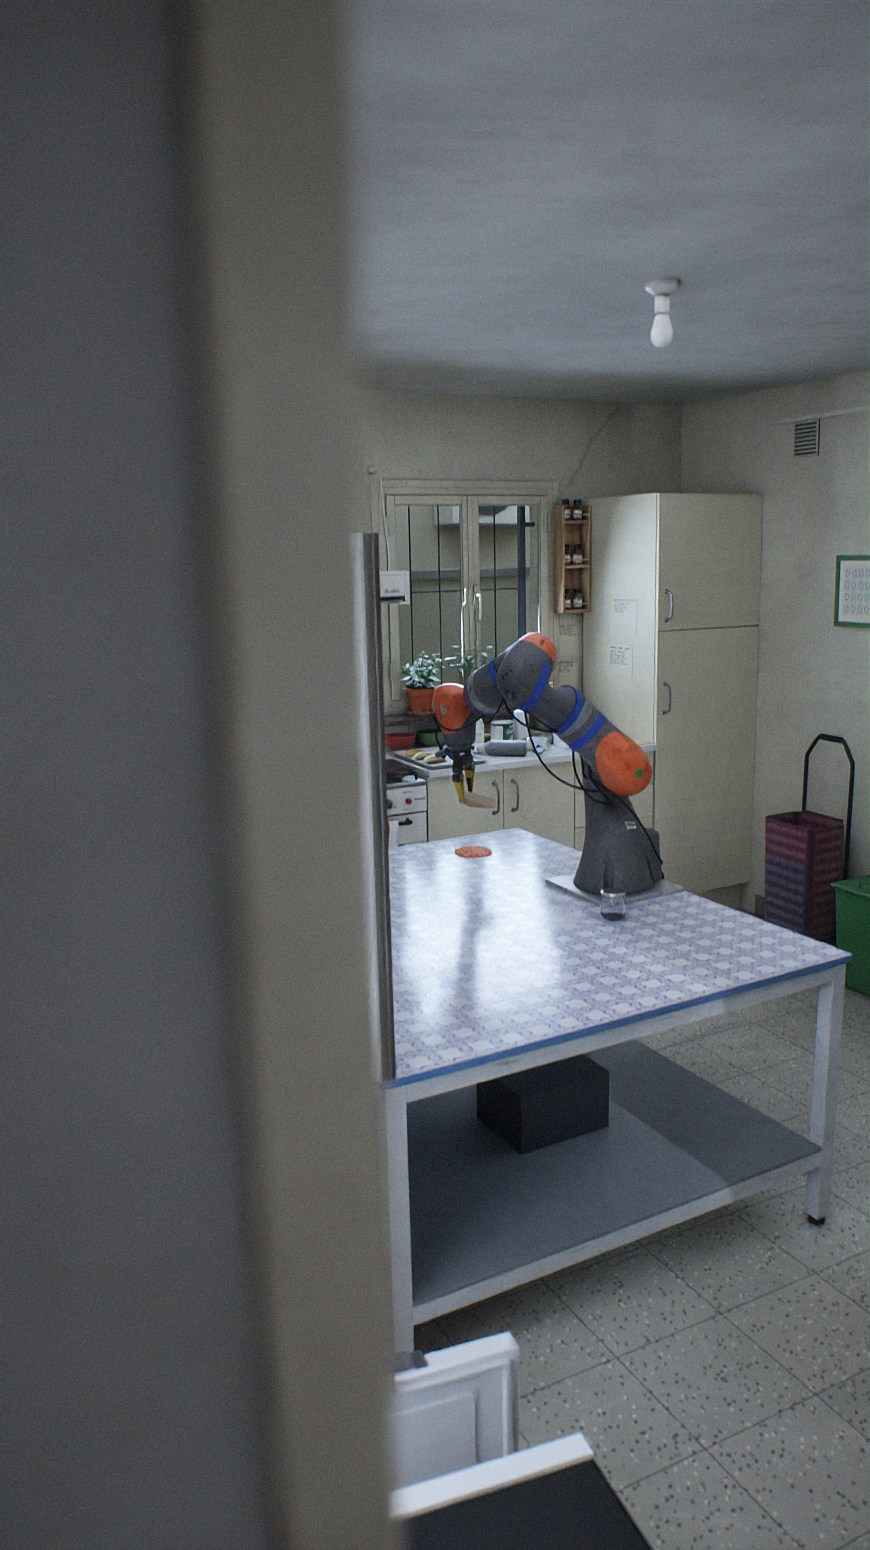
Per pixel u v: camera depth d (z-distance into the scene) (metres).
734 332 3.579
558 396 4.996
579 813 4.812
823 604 4.732
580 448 5.183
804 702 4.898
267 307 0.184
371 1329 0.230
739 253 2.615
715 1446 2.136
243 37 0.174
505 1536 1.312
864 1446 2.119
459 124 1.792
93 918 0.200
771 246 2.555
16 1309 0.206
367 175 2.028
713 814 5.165
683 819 5.087
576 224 2.365
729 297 3.077
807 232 2.442
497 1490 1.381
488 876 3.446
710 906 3.102
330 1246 0.221
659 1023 2.443
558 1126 2.846
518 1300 2.593
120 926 0.203
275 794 0.200
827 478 4.629
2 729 0.188
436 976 2.635
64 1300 0.210
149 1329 0.219
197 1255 0.221
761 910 5.281
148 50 0.179
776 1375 2.322
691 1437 2.162
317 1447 0.229
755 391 4.931
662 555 4.779
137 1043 0.208
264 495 0.189
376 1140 0.222
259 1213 0.215
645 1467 2.091
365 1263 0.226
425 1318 2.269
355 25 1.438
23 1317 0.207
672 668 4.908
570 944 2.829
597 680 5.288
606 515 5.073
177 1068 0.213
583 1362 2.382
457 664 4.962
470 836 3.942
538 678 2.989
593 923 2.985
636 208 2.258
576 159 1.966
